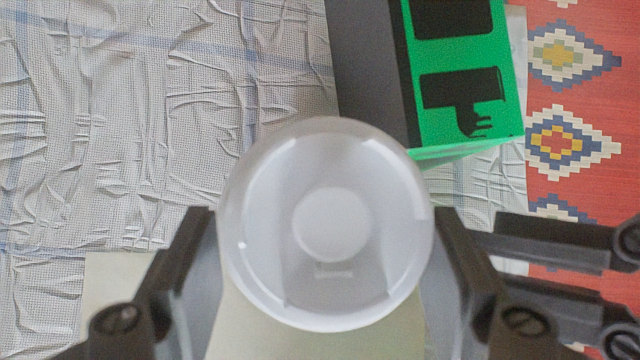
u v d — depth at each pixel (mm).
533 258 138
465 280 108
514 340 94
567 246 133
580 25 1315
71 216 300
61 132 304
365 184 129
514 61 334
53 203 300
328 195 123
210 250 133
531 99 1285
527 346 92
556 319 139
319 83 321
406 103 181
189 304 112
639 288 1266
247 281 125
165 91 312
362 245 123
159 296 104
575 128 1289
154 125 309
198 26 317
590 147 1288
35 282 295
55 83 306
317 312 120
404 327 312
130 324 99
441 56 184
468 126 183
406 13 185
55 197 300
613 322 131
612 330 129
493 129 184
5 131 301
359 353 308
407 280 129
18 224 297
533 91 1287
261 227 126
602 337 128
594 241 137
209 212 136
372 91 224
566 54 1304
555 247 134
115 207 303
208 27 317
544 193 1266
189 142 310
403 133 185
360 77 245
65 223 299
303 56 321
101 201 302
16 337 291
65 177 302
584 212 1271
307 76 321
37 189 300
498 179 326
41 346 292
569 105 1293
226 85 316
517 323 99
